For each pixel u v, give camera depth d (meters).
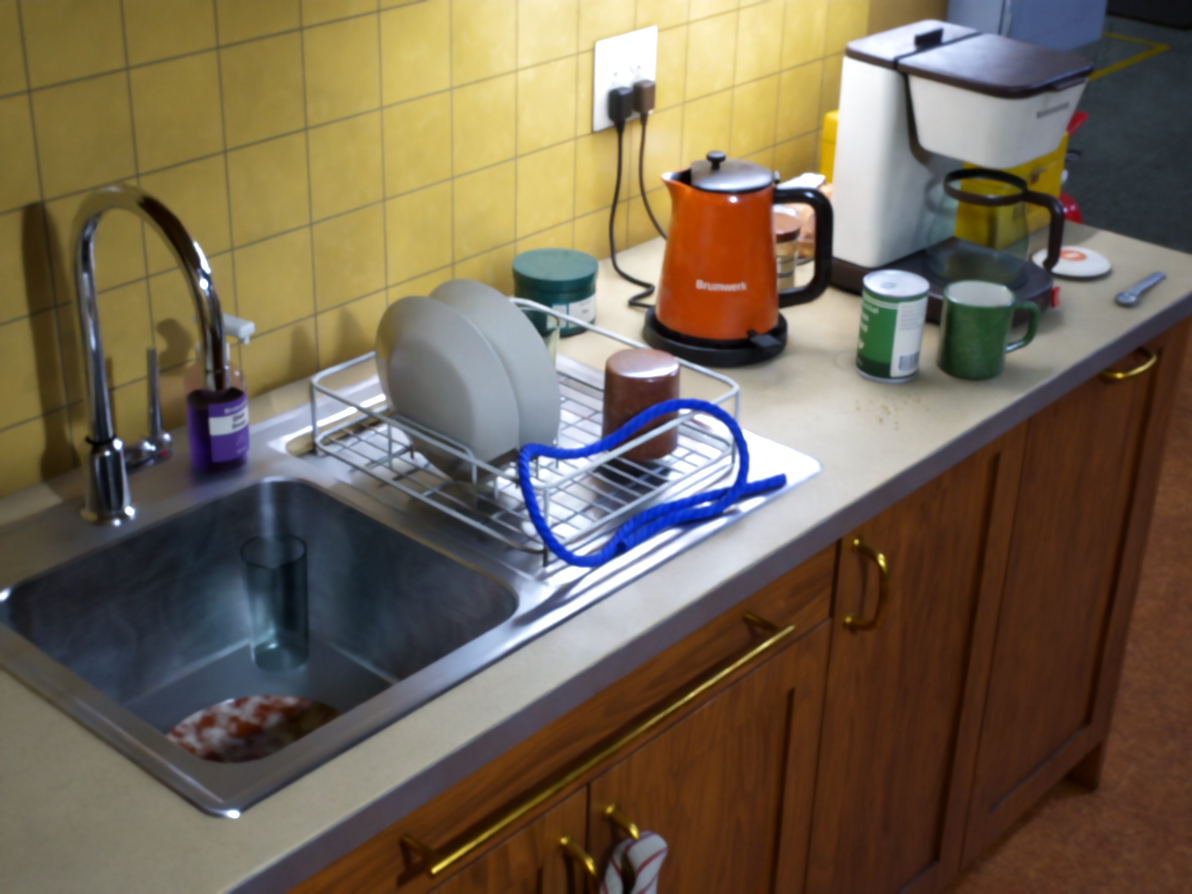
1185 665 3.175
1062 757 2.686
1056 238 2.178
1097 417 2.367
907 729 2.236
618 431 1.793
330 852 1.372
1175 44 6.899
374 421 1.954
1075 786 2.865
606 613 1.630
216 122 1.831
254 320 1.958
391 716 1.478
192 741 1.703
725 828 1.953
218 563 1.819
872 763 2.190
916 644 2.172
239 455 1.831
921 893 2.435
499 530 1.763
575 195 2.300
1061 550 2.427
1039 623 2.455
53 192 1.712
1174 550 3.527
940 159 2.283
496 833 1.509
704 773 1.876
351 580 1.824
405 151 2.046
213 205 1.863
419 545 1.735
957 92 2.096
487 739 1.479
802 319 2.230
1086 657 2.643
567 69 2.209
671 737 1.783
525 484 1.650
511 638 1.584
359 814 1.383
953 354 2.081
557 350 2.129
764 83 2.533
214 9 1.783
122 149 1.755
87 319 1.653
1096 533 2.505
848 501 1.826
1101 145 5.772
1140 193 5.375
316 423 1.876
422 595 1.753
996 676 2.379
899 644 2.135
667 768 1.798
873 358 2.066
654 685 1.725
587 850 1.735
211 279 1.515
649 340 2.141
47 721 1.466
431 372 1.730
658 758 1.778
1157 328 2.299
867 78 2.172
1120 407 2.417
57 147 1.699
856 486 1.854
